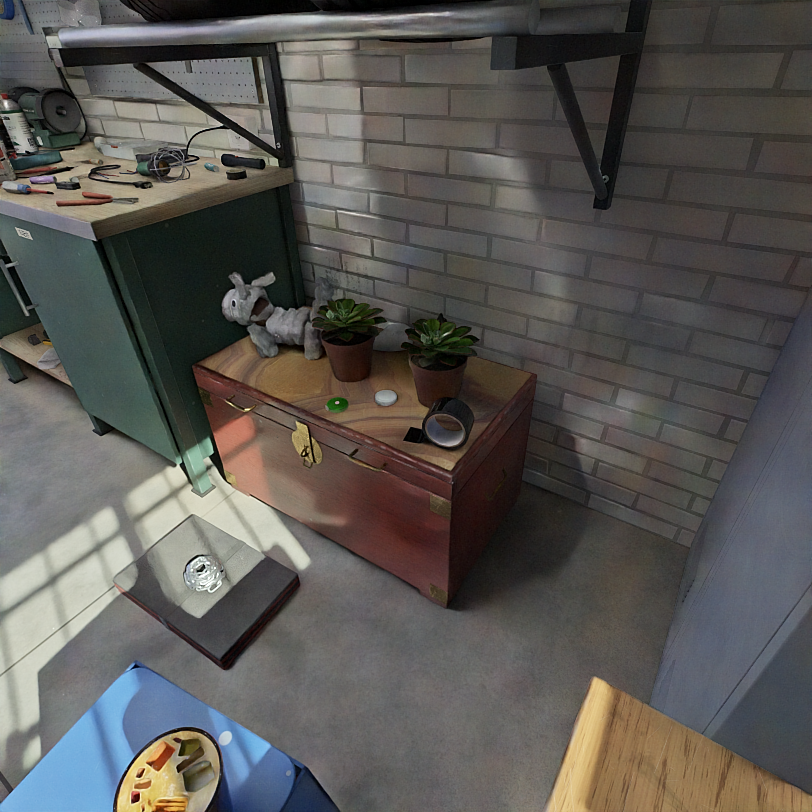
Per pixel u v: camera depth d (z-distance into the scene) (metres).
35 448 1.808
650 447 1.310
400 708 1.080
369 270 1.539
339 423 1.133
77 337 1.474
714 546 0.941
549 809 0.323
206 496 1.598
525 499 1.557
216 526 1.498
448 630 1.219
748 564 0.623
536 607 1.263
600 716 0.366
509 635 1.205
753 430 0.986
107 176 1.444
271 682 1.129
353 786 0.969
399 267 1.471
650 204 1.035
